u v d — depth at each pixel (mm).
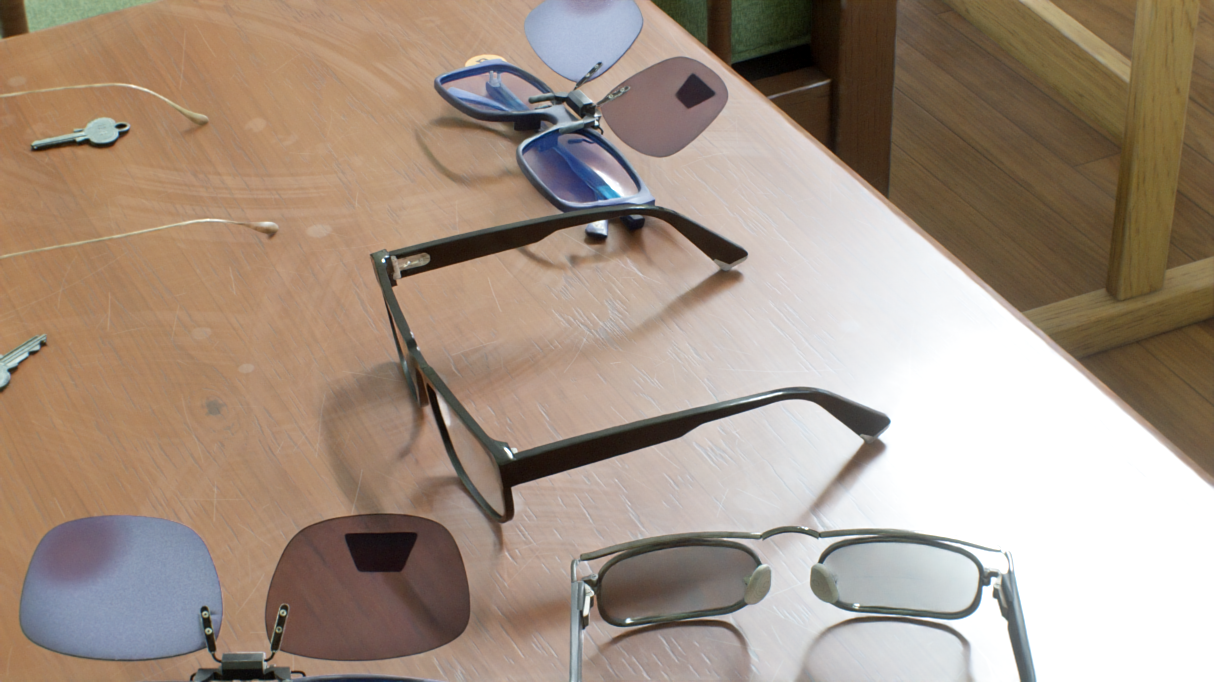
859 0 1468
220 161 989
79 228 948
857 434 811
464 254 864
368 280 911
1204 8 2222
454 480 807
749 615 746
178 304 900
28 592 703
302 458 819
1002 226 1907
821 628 740
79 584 706
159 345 878
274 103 1029
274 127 1011
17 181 980
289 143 999
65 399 851
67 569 707
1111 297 1749
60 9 1285
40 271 922
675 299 895
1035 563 763
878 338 870
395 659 733
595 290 901
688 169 973
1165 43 1618
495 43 1069
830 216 941
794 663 728
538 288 903
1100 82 1704
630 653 733
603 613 735
